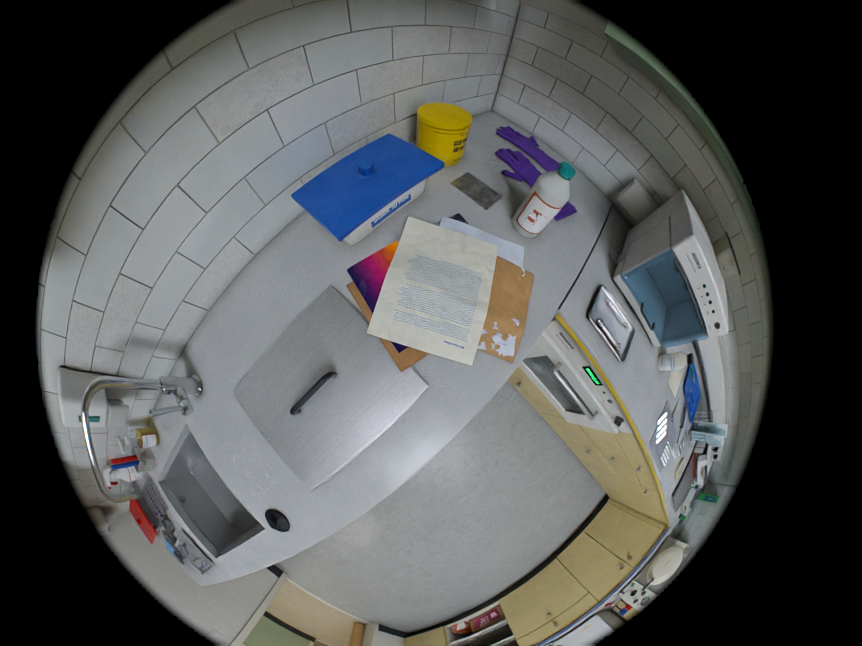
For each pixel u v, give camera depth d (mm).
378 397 422
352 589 975
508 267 472
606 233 512
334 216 388
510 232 499
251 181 326
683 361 317
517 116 571
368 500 388
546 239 498
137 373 303
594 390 547
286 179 391
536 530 1087
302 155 369
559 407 825
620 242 509
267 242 491
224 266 424
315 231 498
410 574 1032
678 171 192
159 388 291
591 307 455
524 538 1078
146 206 162
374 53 222
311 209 393
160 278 275
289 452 398
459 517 1146
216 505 532
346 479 397
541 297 468
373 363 434
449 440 414
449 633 633
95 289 118
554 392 842
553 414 982
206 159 210
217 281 433
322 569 1021
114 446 218
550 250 492
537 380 837
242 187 320
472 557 1061
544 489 1164
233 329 454
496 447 1241
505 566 1018
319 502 384
